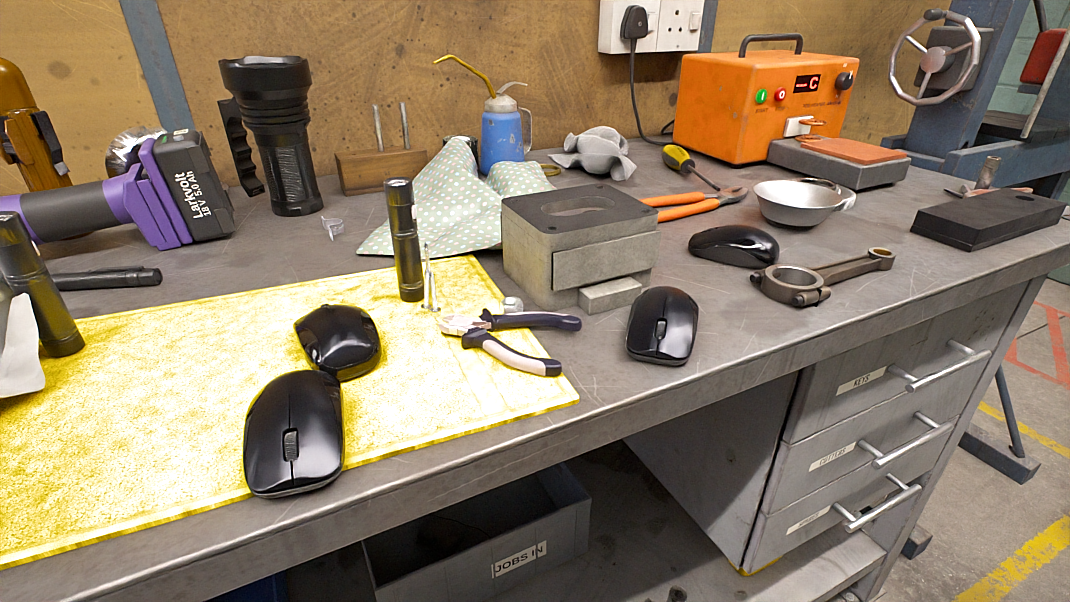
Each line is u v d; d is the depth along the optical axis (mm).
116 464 342
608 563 1081
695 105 987
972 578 1255
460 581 942
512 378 423
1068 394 1840
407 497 349
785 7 1182
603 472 1286
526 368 424
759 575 1062
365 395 403
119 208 601
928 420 796
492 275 585
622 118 1117
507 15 919
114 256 617
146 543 299
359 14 819
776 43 1216
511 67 963
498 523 1144
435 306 497
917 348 708
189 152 597
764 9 1159
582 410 398
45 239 587
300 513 317
